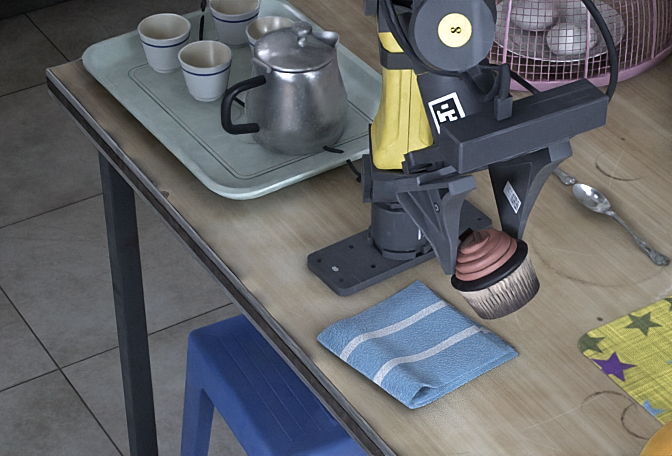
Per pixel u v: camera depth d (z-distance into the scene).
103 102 2.101
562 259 1.853
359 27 2.233
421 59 1.279
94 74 2.106
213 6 2.181
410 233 1.823
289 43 1.971
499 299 1.355
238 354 2.193
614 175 1.972
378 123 1.736
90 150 3.341
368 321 1.757
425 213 1.354
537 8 2.196
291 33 1.989
